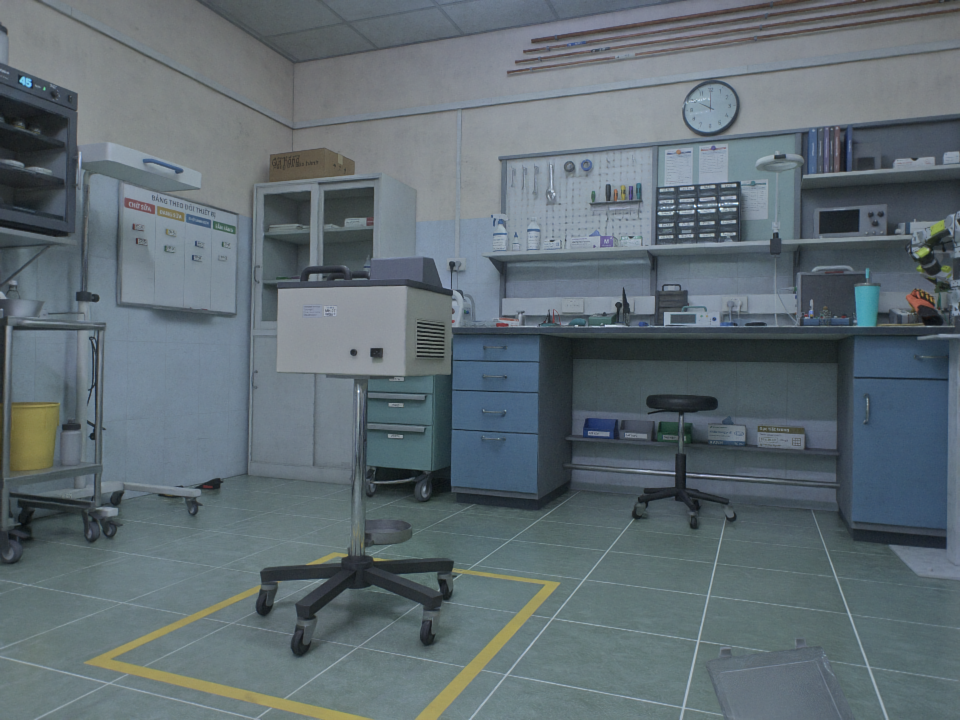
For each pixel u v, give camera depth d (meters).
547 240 3.963
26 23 3.113
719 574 2.511
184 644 1.824
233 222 4.320
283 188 4.368
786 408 3.730
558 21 4.210
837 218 3.449
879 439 2.948
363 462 2.006
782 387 3.738
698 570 2.555
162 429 3.851
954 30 3.480
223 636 1.880
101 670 1.666
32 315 2.615
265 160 4.622
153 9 3.759
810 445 3.686
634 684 1.642
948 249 3.476
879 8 3.562
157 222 3.777
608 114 4.094
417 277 1.962
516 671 1.700
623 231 4.016
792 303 3.653
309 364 1.944
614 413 4.056
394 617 2.040
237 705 1.511
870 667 1.759
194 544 2.788
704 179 3.861
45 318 2.598
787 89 3.750
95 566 2.478
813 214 3.681
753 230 3.768
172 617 2.010
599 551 2.788
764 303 3.702
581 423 4.125
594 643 1.877
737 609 2.156
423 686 1.613
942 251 2.993
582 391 4.125
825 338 3.463
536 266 4.237
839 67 3.662
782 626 2.022
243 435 4.458
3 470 2.468
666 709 1.526
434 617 1.852
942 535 2.877
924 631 2.003
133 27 3.641
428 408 3.665
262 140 4.592
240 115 4.395
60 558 2.567
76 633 1.883
